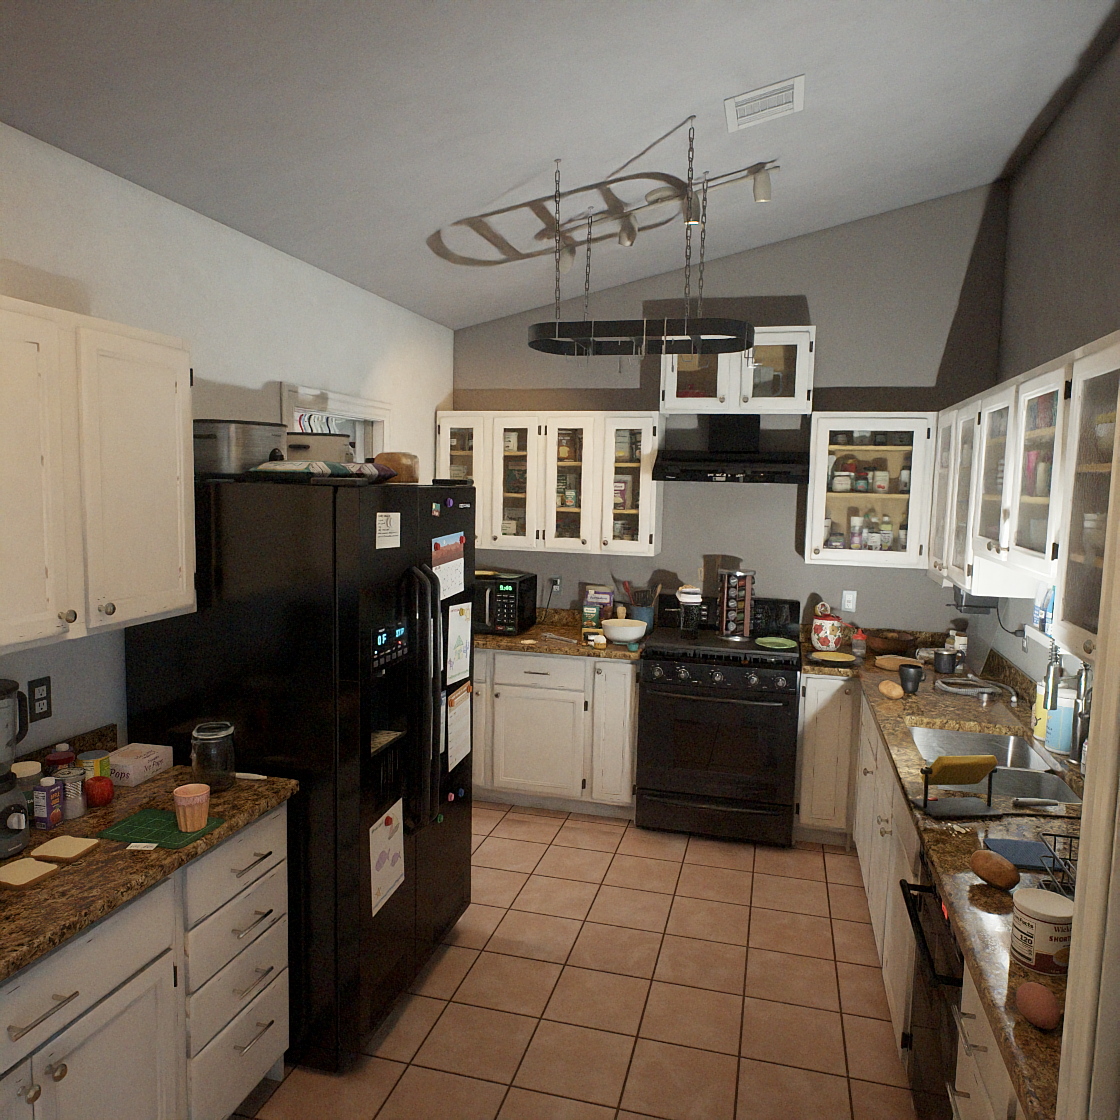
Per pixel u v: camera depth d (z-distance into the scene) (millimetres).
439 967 3051
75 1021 1674
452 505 2935
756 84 2663
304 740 2398
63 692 2345
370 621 2382
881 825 3097
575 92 2490
